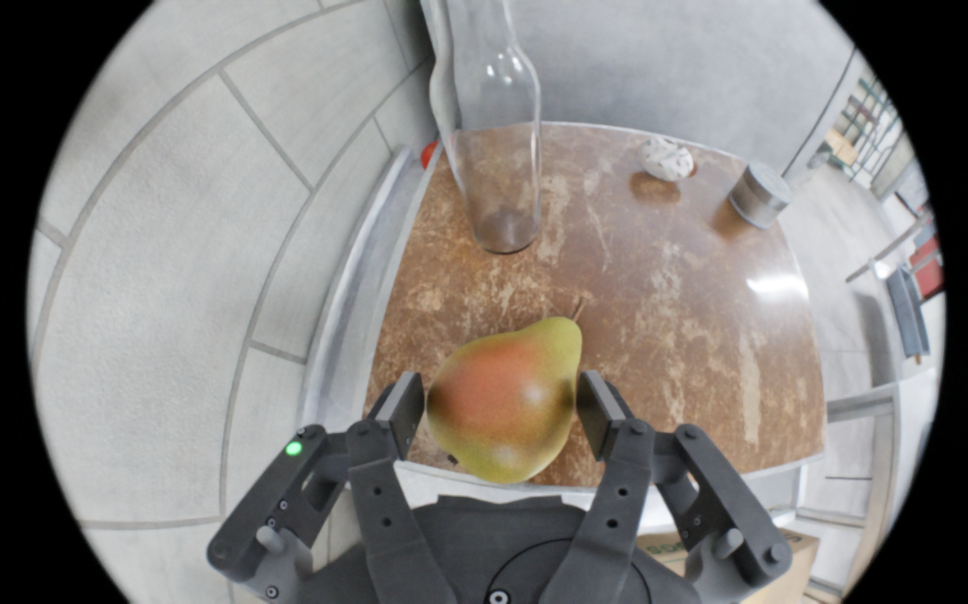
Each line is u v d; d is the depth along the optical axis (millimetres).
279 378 253
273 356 245
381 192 374
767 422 123
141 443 79
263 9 92
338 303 309
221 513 139
